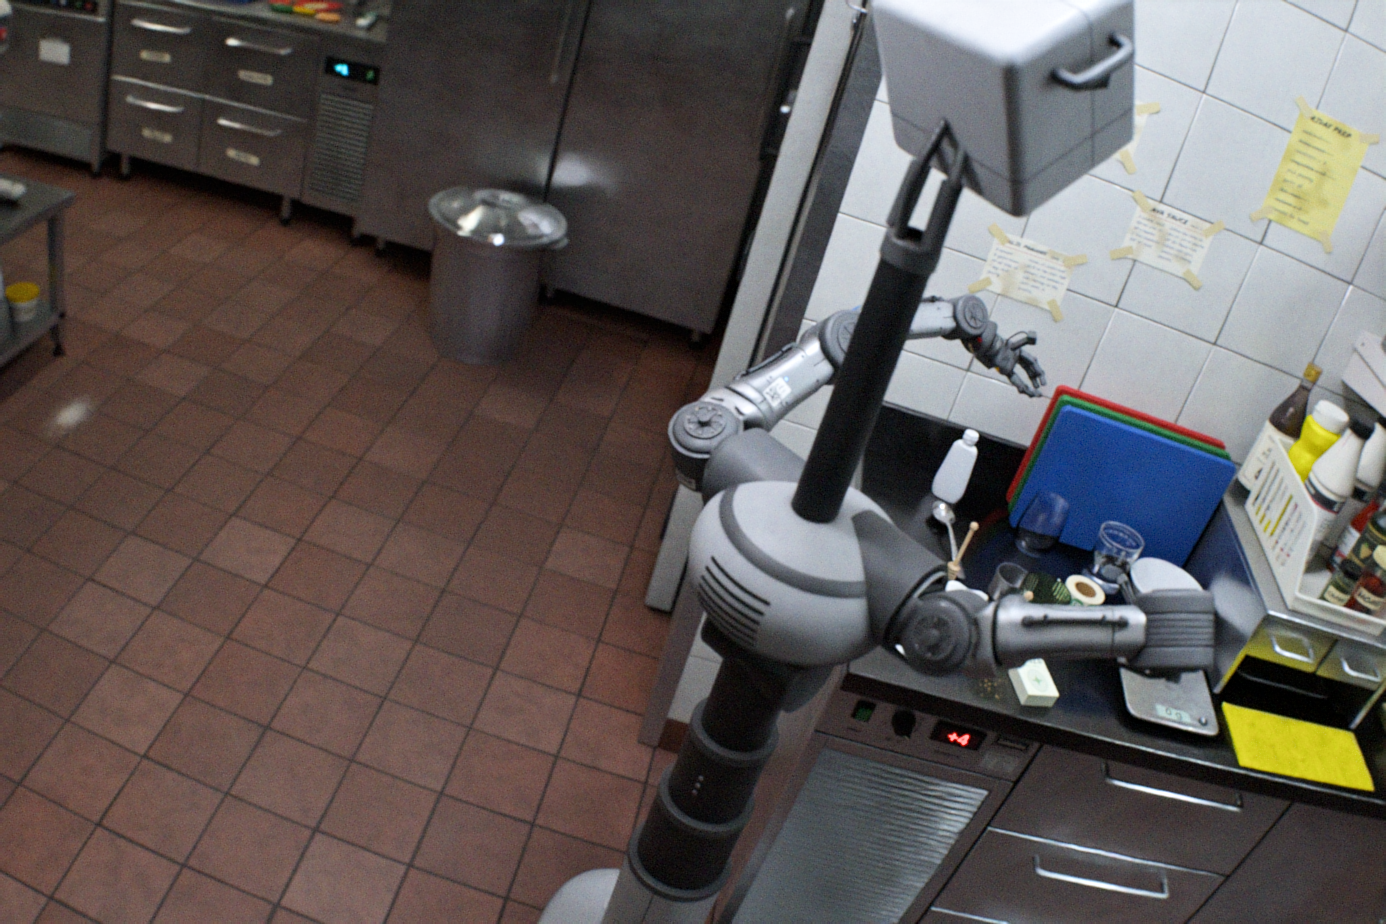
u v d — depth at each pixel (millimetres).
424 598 2698
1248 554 1658
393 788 2185
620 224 3837
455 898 2000
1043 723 1473
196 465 2871
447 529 2946
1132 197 1694
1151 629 1001
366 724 2309
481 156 3787
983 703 1480
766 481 1215
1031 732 1482
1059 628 1044
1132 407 1878
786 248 2329
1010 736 1552
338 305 3797
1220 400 1840
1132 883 1686
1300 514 1614
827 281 1862
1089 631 1032
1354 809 1478
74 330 3239
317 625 2516
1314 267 1688
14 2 3777
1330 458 1569
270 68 3824
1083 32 836
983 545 1820
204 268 3783
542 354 3863
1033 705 1498
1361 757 1546
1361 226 1631
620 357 3987
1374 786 1497
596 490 3274
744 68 3492
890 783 1640
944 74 894
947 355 1892
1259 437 1797
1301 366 1777
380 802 2145
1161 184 1673
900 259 994
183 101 3938
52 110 3981
